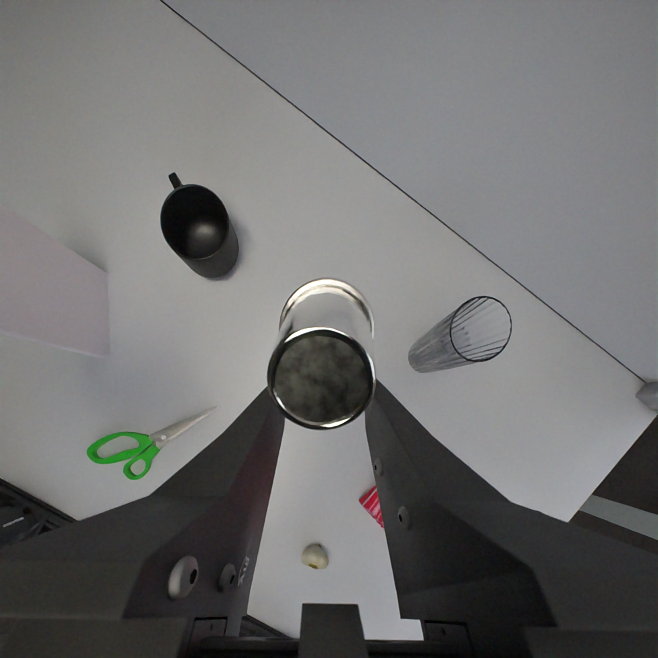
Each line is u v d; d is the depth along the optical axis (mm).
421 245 382
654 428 1197
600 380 417
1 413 408
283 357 58
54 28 335
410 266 386
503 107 240
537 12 188
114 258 377
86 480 427
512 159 270
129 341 395
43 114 349
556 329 404
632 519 616
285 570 457
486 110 249
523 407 421
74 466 423
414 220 377
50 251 299
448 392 415
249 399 411
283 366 59
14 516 383
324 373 59
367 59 266
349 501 440
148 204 368
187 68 344
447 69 240
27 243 275
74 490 429
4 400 405
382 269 386
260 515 80
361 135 336
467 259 386
